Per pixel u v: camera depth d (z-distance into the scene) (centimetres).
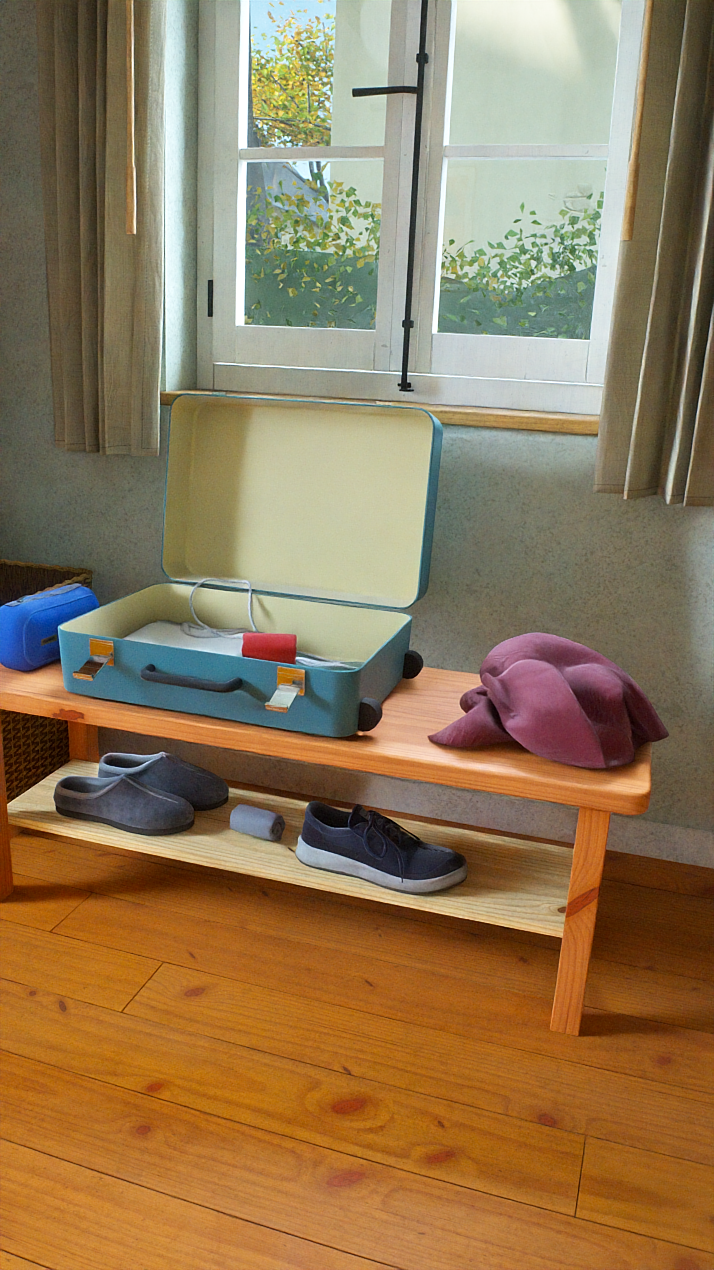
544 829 207.6
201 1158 121.6
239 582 184.6
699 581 185.3
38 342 215.2
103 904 176.2
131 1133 124.9
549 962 165.5
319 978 158.6
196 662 146.5
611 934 174.3
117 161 181.1
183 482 189.1
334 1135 126.4
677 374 169.8
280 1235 111.1
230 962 161.6
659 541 185.7
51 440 220.9
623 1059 142.7
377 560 182.1
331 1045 143.2
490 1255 109.7
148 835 169.8
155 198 184.8
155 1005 150.0
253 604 180.7
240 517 189.2
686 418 162.9
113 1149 122.1
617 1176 121.4
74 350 197.2
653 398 166.3
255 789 225.0
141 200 183.4
